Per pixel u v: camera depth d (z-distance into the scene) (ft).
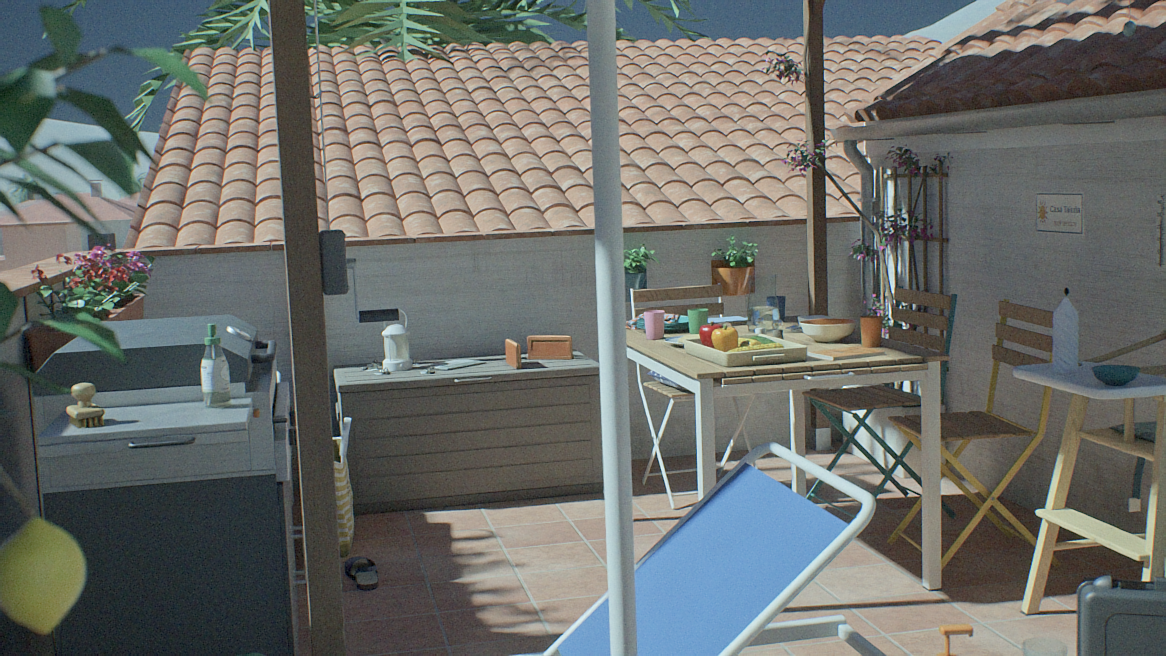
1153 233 13.264
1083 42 15.084
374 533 16.013
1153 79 12.576
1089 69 14.158
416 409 16.911
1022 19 18.455
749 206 25.978
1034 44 16.475
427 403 16.933
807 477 18.005
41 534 2.315
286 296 18.169
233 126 30.670
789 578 7.287
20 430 11.292
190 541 9.718
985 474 16.929
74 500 9.505
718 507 8.651
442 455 17.052
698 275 19.431
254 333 11.297
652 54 39.883
